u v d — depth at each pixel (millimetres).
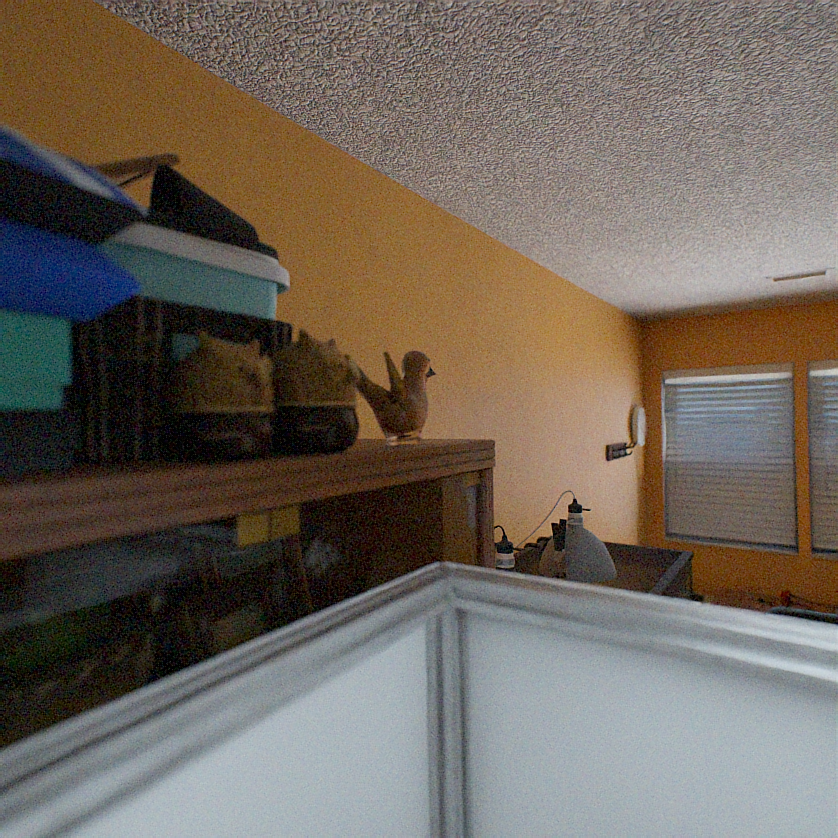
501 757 514
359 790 442
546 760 489
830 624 2657
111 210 390
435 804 520
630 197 1635
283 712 378
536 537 2246
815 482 3362
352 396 575
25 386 373
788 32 964
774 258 2338
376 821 459
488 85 1073
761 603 3265
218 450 456
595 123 1221
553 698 484
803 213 1823
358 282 1351
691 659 396
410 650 502
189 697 295
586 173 1466
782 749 392
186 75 983
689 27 938
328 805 414
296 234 1186
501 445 1994
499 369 1988
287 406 538
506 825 512
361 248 1362
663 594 1433
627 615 419
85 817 248
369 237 1389
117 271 389
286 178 1166
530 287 2229
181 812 317
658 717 437
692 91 1118
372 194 1401
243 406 465
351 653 391
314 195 1232
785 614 2743
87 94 848
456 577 503
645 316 3615
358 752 442
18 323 368
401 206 1504
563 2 872
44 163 354
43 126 799
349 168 1331
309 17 890
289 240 1169
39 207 360
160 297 534
